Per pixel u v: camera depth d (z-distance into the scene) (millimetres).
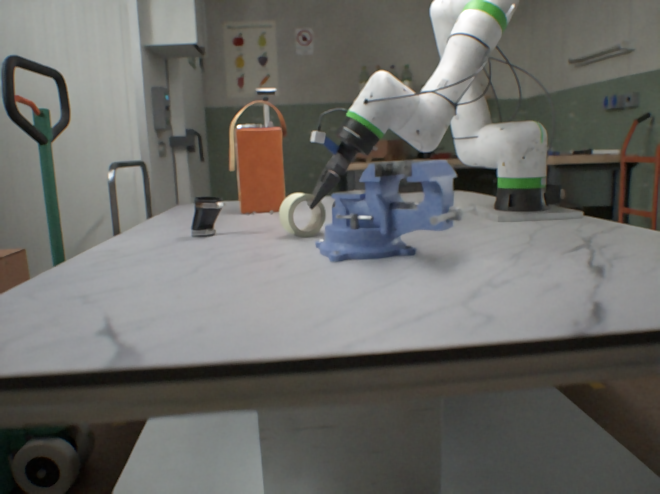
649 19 2838
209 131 4281
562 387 2040
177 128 3154
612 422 1759
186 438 1343
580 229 1237
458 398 1505
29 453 1432
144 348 568
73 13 2473
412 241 1163
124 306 735
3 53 2476
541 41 4094
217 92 4232
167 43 2590
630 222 3135
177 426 1406
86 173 2609
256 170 1805
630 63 3035
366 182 991
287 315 667
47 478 1448
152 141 2705
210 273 924
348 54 4264
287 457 1045
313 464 1052
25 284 891
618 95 3096
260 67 4225
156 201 2732
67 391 524
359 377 550
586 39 3472
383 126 1246
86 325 654
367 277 850
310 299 736
